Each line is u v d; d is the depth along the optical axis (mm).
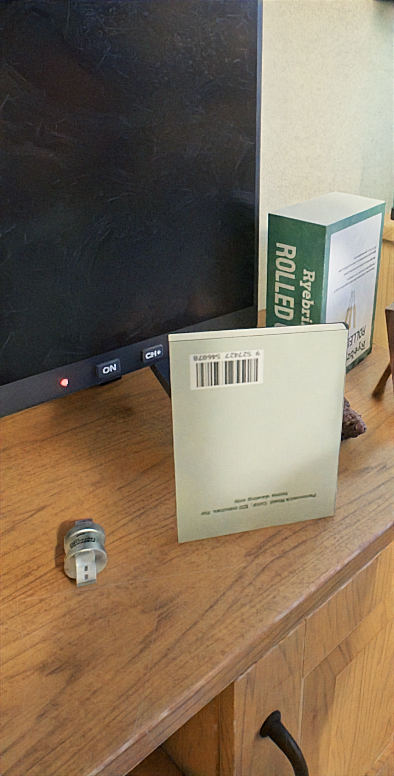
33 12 439
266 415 484
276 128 888
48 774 341
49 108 467
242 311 691
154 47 517
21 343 505
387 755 744
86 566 454
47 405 664
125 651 412
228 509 507
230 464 490
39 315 509
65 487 550
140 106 523
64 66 466
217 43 562
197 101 564
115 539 500
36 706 374
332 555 506
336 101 967
